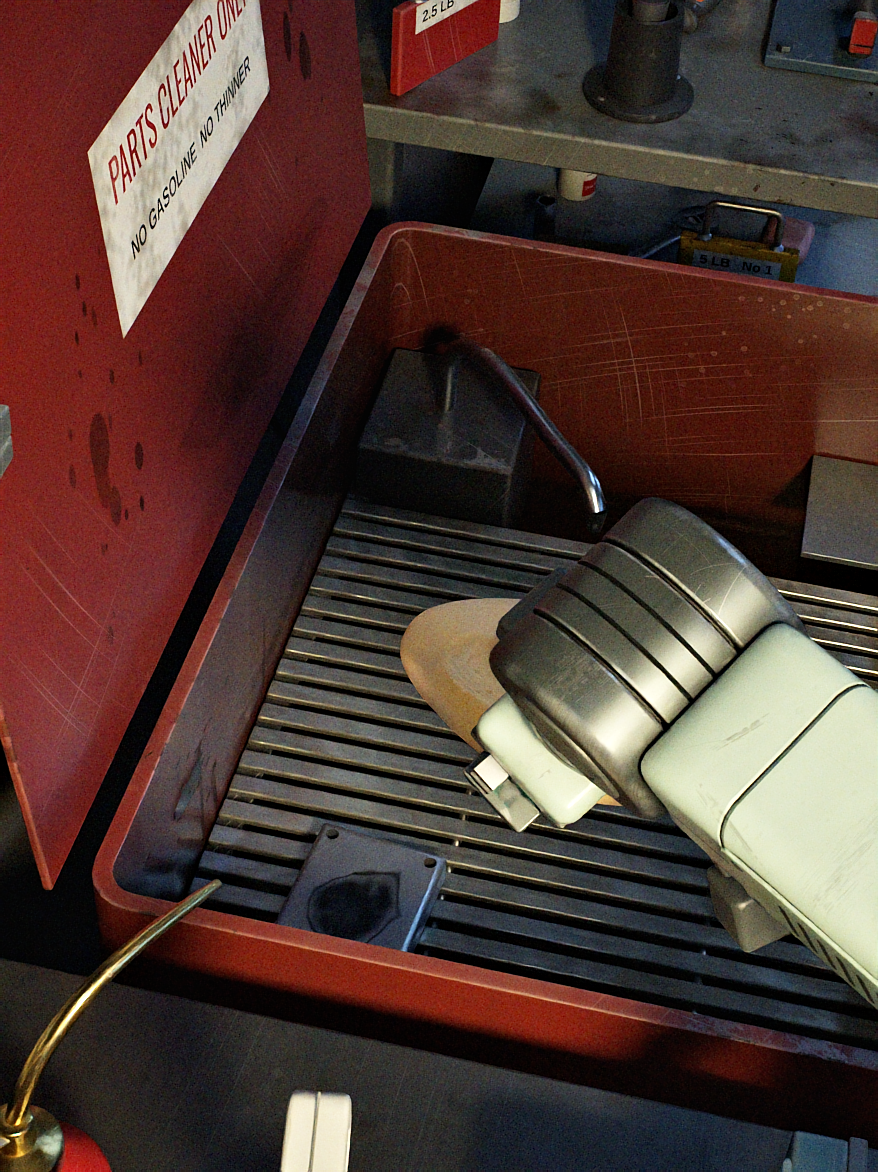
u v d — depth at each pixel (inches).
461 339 61.76
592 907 52.05
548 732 22.68
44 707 41.86
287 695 57.18
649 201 107.69
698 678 21.79
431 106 68.67
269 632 56.52
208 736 51.34
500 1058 44.12
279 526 55.22
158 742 47.16
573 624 22.08
